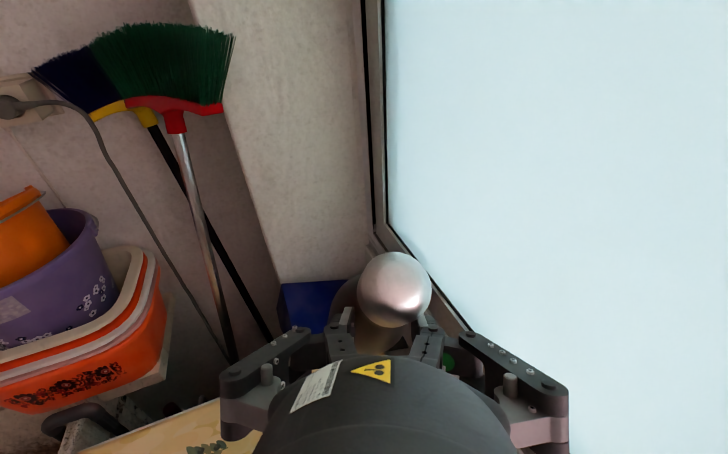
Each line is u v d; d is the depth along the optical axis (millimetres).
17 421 745
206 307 1049
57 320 602
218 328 1119
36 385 632
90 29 594
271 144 592
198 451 552
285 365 150
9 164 663
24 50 579
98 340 612
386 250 711
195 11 452
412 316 174
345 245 794
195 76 445
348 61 559
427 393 72
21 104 546
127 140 712
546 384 114
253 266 1023
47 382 637
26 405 661
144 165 752
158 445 565
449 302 499
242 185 862
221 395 125
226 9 462
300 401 77
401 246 619
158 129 680
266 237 702
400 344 681
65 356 590
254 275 1045
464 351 158
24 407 664
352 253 817
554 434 110
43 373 601
